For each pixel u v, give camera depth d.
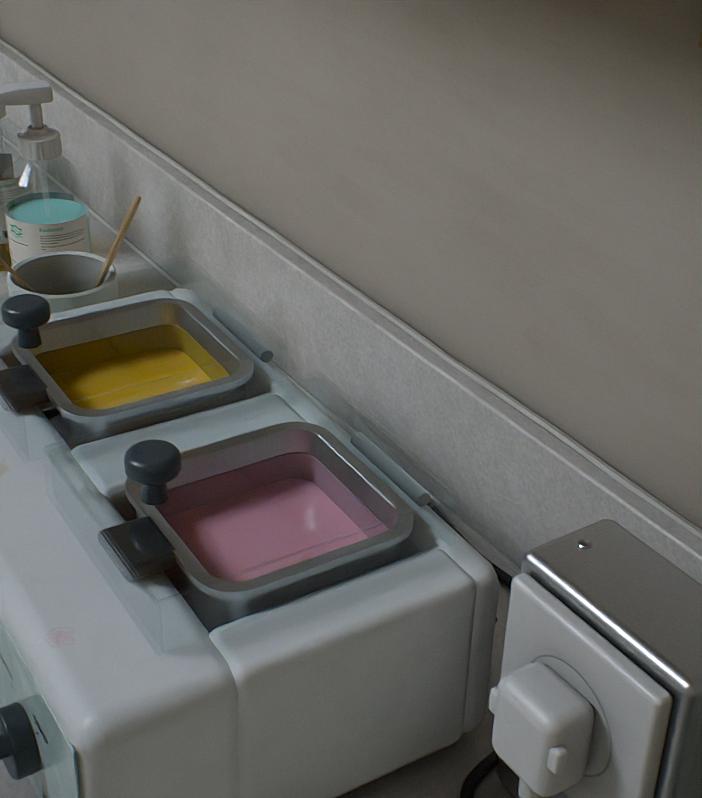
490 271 0.702
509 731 0.505
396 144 0.745
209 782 0.523
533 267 0.670
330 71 0.783
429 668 0.566
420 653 0.558
